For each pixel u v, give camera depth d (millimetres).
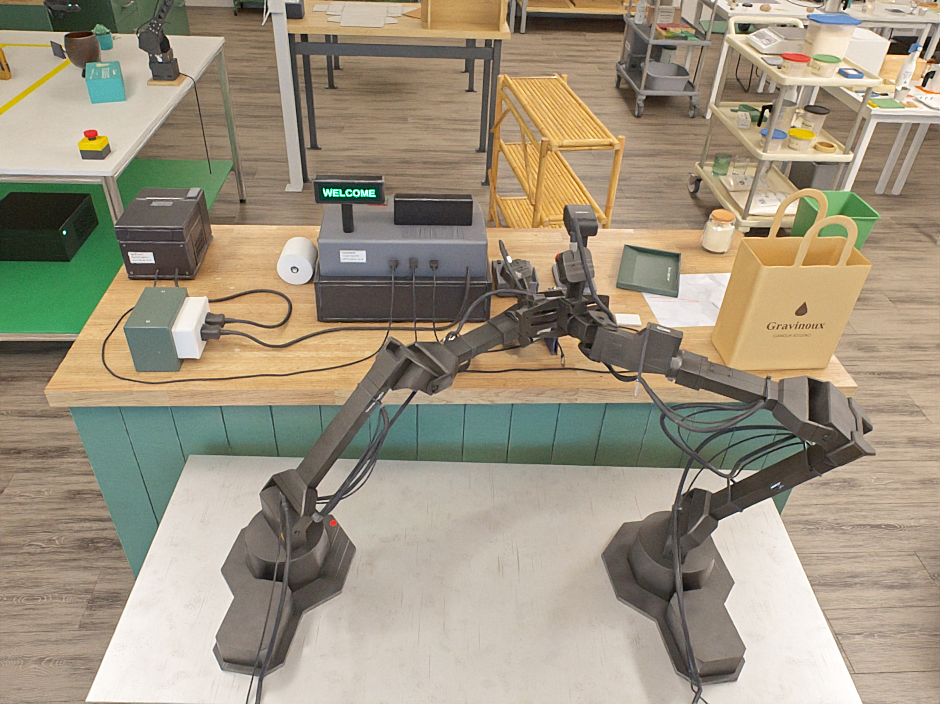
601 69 6242
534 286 1592
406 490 1340
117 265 2945
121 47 3258
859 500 2394
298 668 1059
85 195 3110
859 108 3308
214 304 1540
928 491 2439
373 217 1490
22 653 1856
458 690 1043
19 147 2326
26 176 2226
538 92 3315
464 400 1371
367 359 1411
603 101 5559
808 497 2395
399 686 1044
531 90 3328
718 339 1474
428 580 1188
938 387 2894
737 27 5761
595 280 1683
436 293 1471
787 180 4017
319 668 1060
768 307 1341
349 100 5337
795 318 1363
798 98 5281
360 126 4925
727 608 1169
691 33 5181
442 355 1160
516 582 1192
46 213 2966
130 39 3366
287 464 1380
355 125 4936
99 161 2265
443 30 3700
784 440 1055
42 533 2155
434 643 1099
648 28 5330
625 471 1402
